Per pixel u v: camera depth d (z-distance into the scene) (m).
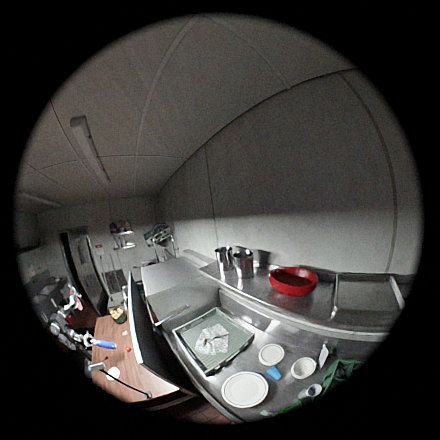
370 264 0.210
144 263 2.540
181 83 0.319
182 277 0.965
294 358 0.320
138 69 0.156
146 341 0.416
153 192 2.575
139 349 0.257
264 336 0.617
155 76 0.231
